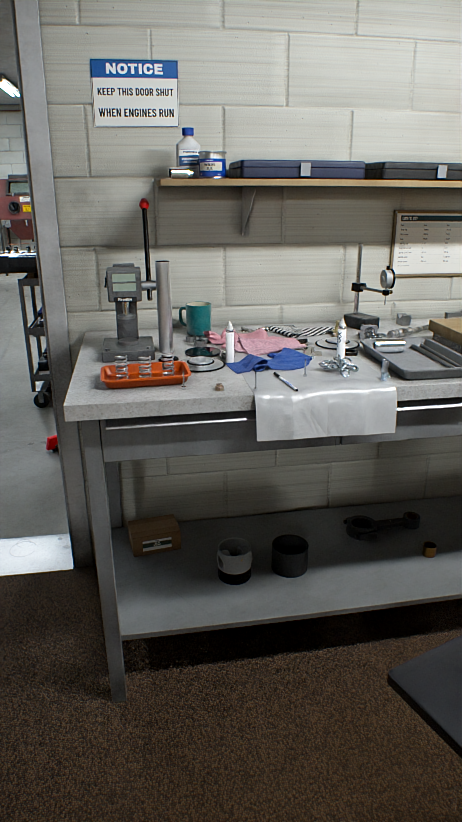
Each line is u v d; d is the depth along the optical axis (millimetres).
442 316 2072
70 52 1592
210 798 1331
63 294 1814
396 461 2259
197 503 2176
